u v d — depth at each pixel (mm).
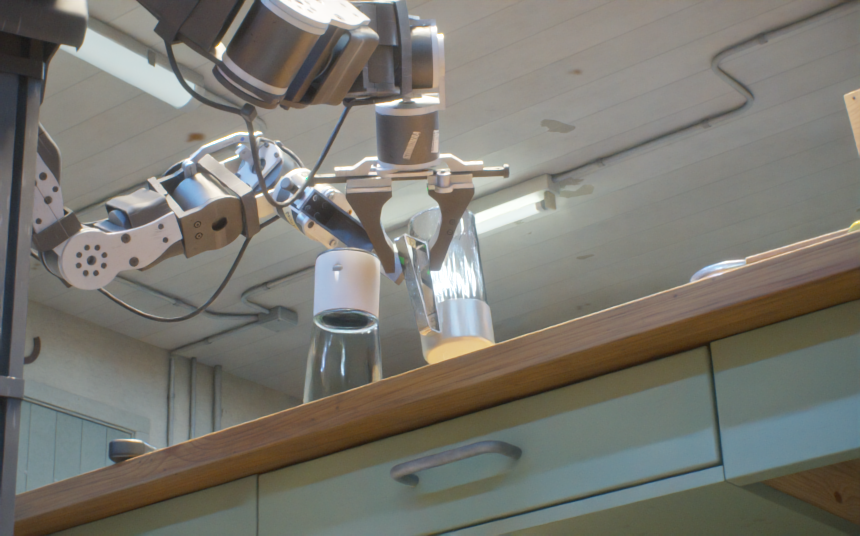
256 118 4027
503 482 1353
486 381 1341
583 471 1309
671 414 1277
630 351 1294
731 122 4151
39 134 1673
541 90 3984
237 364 5468
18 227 1416
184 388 5352
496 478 1358
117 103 3972
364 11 1443
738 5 3688
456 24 3718
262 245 4684
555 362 1309
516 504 1338
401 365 5524
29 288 4888
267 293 4975
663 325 1254
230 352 5375
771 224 4672
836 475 1403
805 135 4223
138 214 1725
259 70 1350
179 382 5342
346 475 1456
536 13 3689
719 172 4385
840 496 1398
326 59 1401
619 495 1285
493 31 3748
